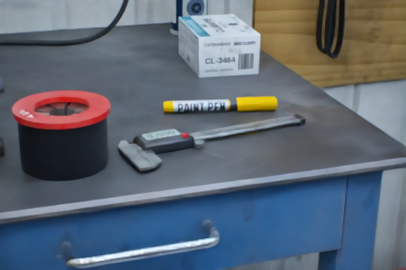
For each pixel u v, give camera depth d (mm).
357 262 894
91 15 1365
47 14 1339
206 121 921
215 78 1080
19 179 763
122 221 766
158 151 823
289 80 1076
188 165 800
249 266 1690
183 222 790
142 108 961
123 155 822
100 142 772
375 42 1558
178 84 1053
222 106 943
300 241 849
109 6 1370
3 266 741
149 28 1347
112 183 757
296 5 1469
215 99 996
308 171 790
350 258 888
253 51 1086
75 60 1156
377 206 872
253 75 1096
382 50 1571
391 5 1538
